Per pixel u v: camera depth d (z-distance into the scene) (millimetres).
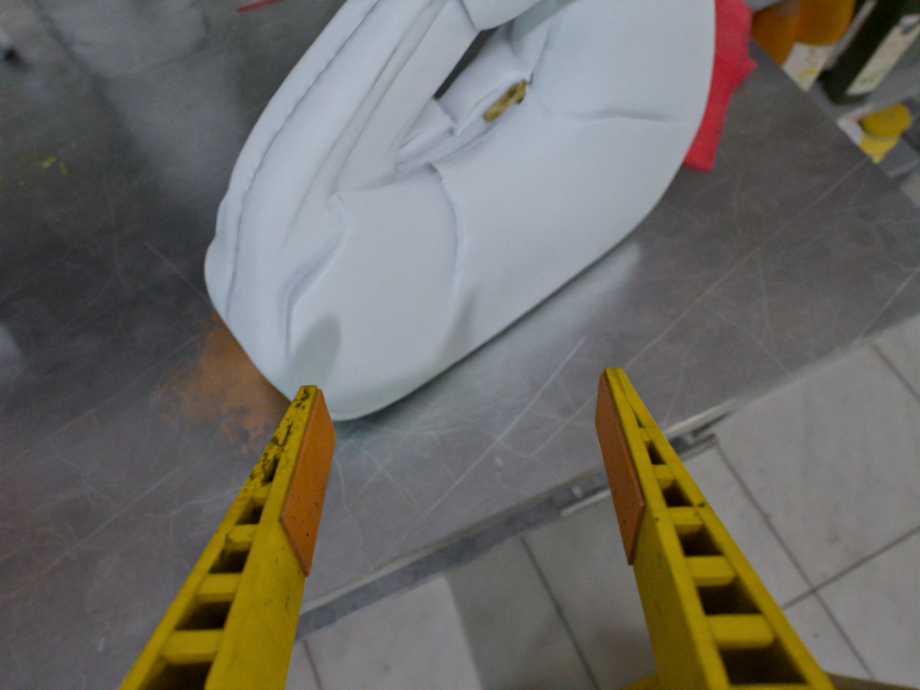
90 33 520
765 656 86
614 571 1109
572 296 395
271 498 111
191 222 429
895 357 1274
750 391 364
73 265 416
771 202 423
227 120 471
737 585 91
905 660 1033
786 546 1119
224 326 392
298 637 897
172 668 92
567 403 363
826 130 449
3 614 321
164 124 471
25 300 405
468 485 344
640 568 110
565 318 388
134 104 482
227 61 500
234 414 366
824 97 971
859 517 1137
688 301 391
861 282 393
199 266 413
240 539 104
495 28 508
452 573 1115
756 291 392
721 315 386
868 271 396
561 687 1031
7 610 322
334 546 331
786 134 449
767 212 419
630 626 1069
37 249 423
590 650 1054
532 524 957
